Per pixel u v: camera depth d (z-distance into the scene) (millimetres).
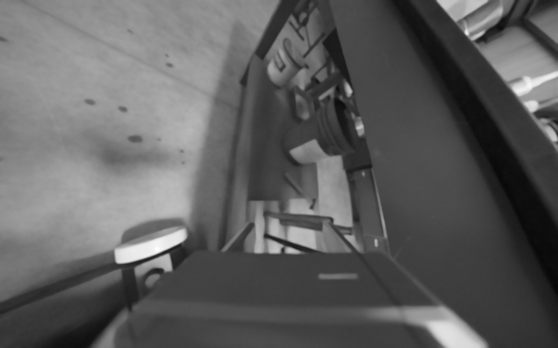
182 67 711
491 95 69
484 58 73
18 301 252
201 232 611
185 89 699
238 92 959
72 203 380
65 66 421
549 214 51
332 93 2723
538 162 55
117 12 551
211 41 887
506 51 4147
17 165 329
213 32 916
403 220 110
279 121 796
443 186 95
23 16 377
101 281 303
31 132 354
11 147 327
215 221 666
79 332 266
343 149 548
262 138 668
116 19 544
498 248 72
